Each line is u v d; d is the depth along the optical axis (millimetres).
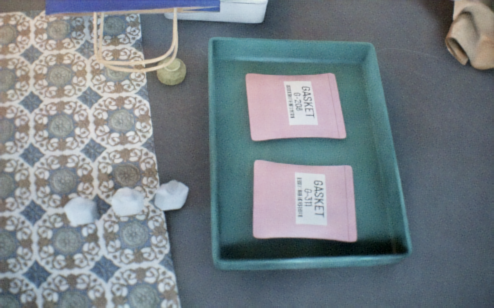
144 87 809
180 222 708
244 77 838
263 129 782
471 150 822
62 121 761
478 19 940
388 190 758
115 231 687
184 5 812
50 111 766
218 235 701
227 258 686
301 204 721
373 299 682
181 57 847
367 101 842
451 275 711
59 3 810
